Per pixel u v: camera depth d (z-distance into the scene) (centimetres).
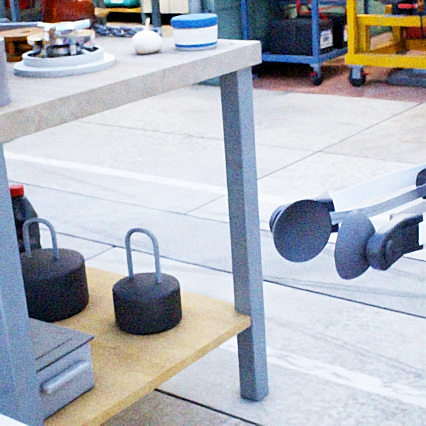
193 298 216.8
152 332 199.9
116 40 205.2
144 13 858.0
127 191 374.2
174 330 201.5
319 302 261.9
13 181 398.9
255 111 494.6
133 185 381.5
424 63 505.3
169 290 199.8
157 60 176.1
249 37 583.6
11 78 168.3
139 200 362.0
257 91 543.7
